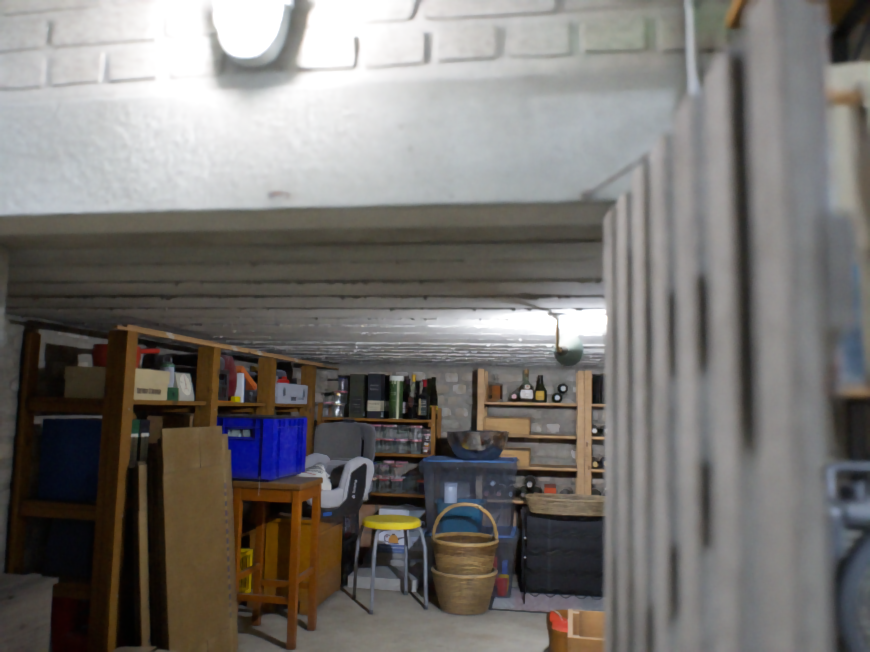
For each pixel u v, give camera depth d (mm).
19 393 2778
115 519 2633
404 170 1135
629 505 859
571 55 1124
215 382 3438
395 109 1149
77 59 1265
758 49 477
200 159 1194
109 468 2661
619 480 905
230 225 1277
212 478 3112
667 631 670
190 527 2885
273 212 1183
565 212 1141
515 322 2630
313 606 3643
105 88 1252
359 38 1185
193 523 2912
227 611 3126
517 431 4809
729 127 534
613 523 944
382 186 1138
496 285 1839
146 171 1208
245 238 1376
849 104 696
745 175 529
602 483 5017
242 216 1213
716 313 555
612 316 976
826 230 428
